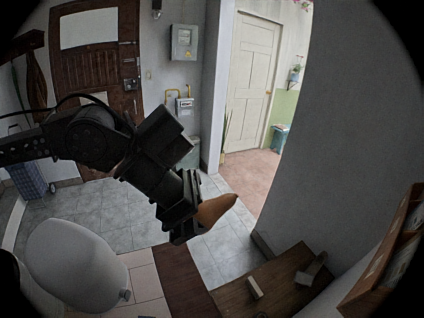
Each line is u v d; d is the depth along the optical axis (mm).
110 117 200
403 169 374
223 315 552
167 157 218
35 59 909
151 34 1368
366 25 355
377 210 485
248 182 2097
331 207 710
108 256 276
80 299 196
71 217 1408
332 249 704
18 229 1077
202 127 2082
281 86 2342
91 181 1897
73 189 1741
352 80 512
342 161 634
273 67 2166
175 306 375
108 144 173
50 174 1588
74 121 145
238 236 1439
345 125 593
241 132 2570
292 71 2273
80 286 199
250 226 1533
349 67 505
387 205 441
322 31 553
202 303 388
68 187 1755
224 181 2086
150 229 1442
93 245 267
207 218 290
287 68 2208
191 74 1752
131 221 1491
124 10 1137
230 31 1348
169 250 529
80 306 207
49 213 1379
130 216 1539
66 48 1091
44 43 933
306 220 868
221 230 1489
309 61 674
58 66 1132
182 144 216
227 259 1248
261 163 2487
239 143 2664
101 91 1459
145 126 204
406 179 362
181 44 1441
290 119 2811
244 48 1859
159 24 1341
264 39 1889
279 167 1021
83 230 292
